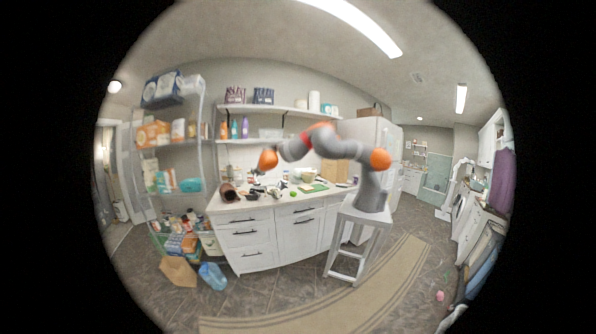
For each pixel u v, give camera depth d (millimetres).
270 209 851
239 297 623
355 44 694
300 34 649
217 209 663
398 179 1770
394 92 1479
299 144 634
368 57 848
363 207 750
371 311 467
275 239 928
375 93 1758
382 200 725
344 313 522
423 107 1534
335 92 1533
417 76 781
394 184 1446
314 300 700
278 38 692
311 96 1236
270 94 1032
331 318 491
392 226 1711
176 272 413
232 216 740
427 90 936
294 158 659
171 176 638
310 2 243
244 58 910
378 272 909
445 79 463
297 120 1400
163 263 384
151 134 436
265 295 719
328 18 417
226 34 460
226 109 889
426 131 2585
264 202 838
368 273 934
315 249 1198
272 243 924
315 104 1249
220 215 691
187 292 391
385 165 637
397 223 1765
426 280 497
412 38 287
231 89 838
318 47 843
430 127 2407
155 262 408
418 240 1184
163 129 555
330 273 912
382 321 314
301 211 940
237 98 893
